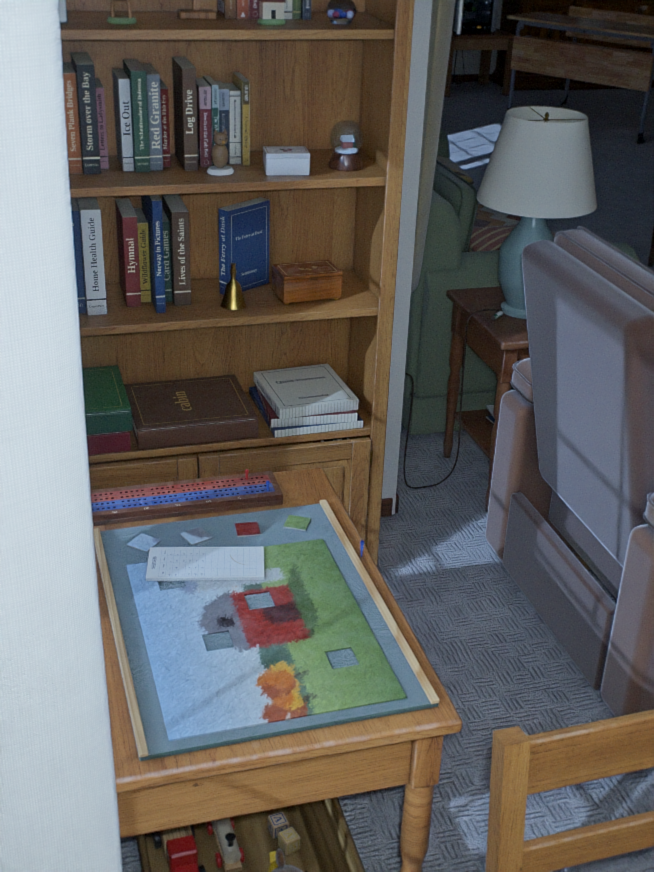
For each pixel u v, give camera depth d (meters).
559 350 2.544
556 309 2.492
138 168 2.529
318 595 1.788
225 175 2.540
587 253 2.467
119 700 1.570
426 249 3.571
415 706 1.569
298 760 1.509
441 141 5.298
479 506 3.470
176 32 2.310
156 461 2.736
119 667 1.632
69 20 2.362
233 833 2.182
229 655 1.648
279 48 2.658
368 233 2.808
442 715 1.567
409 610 2.982
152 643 1.666
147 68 2.518
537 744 1.282
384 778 1.613
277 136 2.753
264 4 2.402
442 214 3.530
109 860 0.756
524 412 2.864
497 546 3.075
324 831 2.160
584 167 3.061
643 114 7.858
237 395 2.900
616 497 2.467
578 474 2.649
